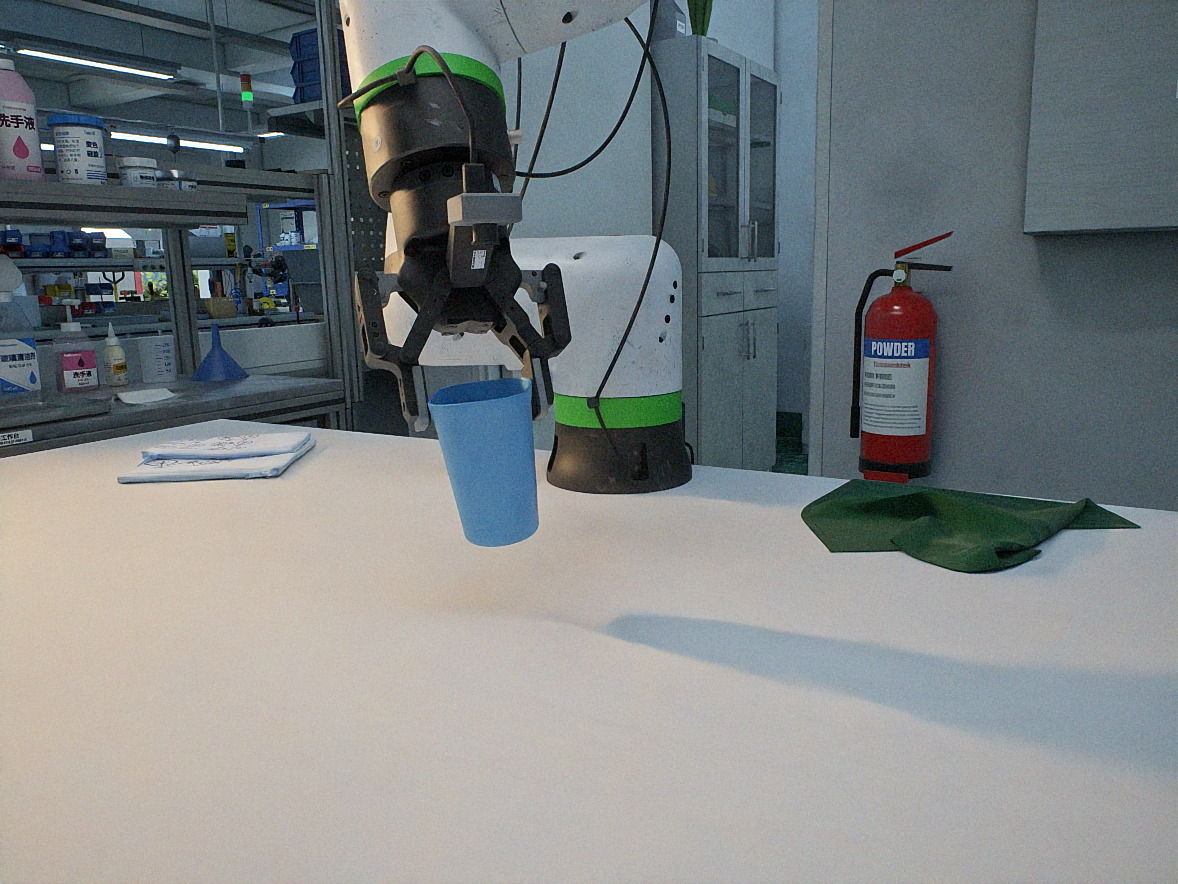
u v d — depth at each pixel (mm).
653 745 414
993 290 1858
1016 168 1796
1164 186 1525
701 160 3330
